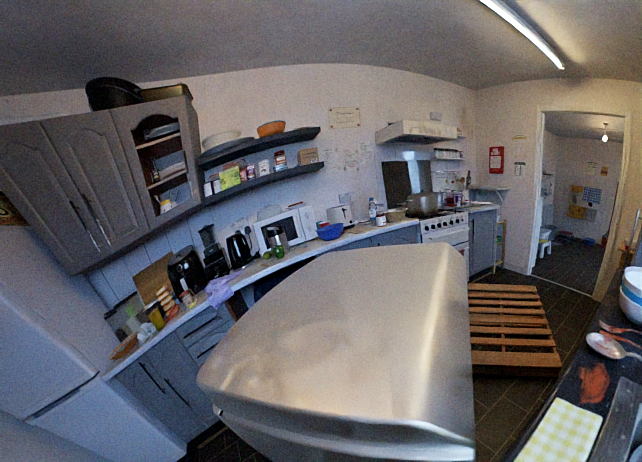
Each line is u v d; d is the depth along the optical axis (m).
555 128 3.101
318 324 0.395
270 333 0.372
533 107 1.676
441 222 1.817
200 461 0.673
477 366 1.557
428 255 0.691
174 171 0.361
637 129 1.175
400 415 0.244
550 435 0.274
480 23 0.606
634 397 0.308
